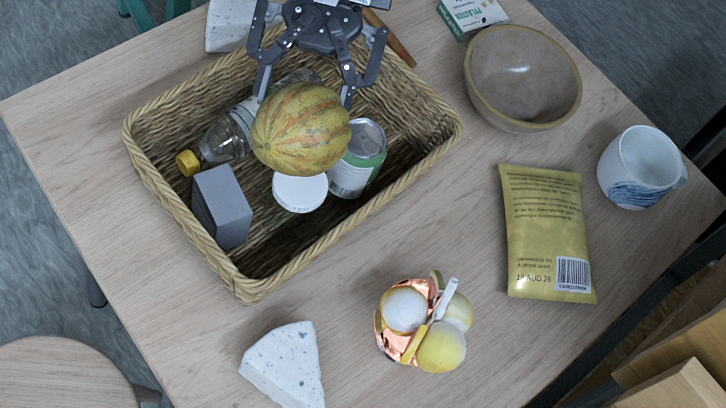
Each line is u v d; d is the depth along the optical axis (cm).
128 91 107.5
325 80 110.0
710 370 64.1
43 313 160.6
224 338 87.4
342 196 95.6
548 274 89.3
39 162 100.1
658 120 197.1
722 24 219.8
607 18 218.5
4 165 181.6
